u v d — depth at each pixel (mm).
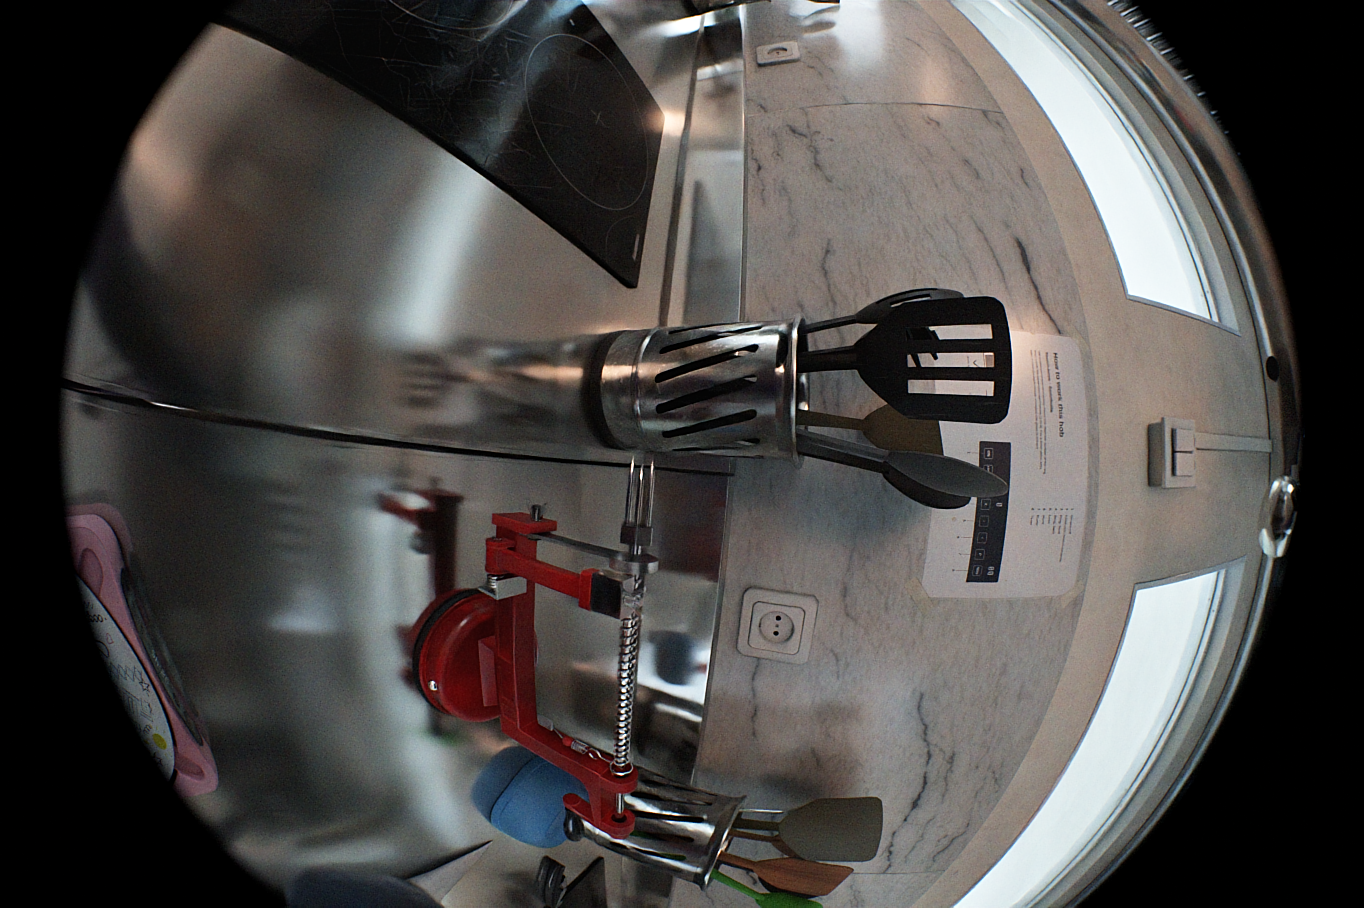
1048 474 266
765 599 370
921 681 292
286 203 85
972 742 242
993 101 295
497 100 180
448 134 156
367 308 143
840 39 414
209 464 68
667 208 446
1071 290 261
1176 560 147
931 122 345
